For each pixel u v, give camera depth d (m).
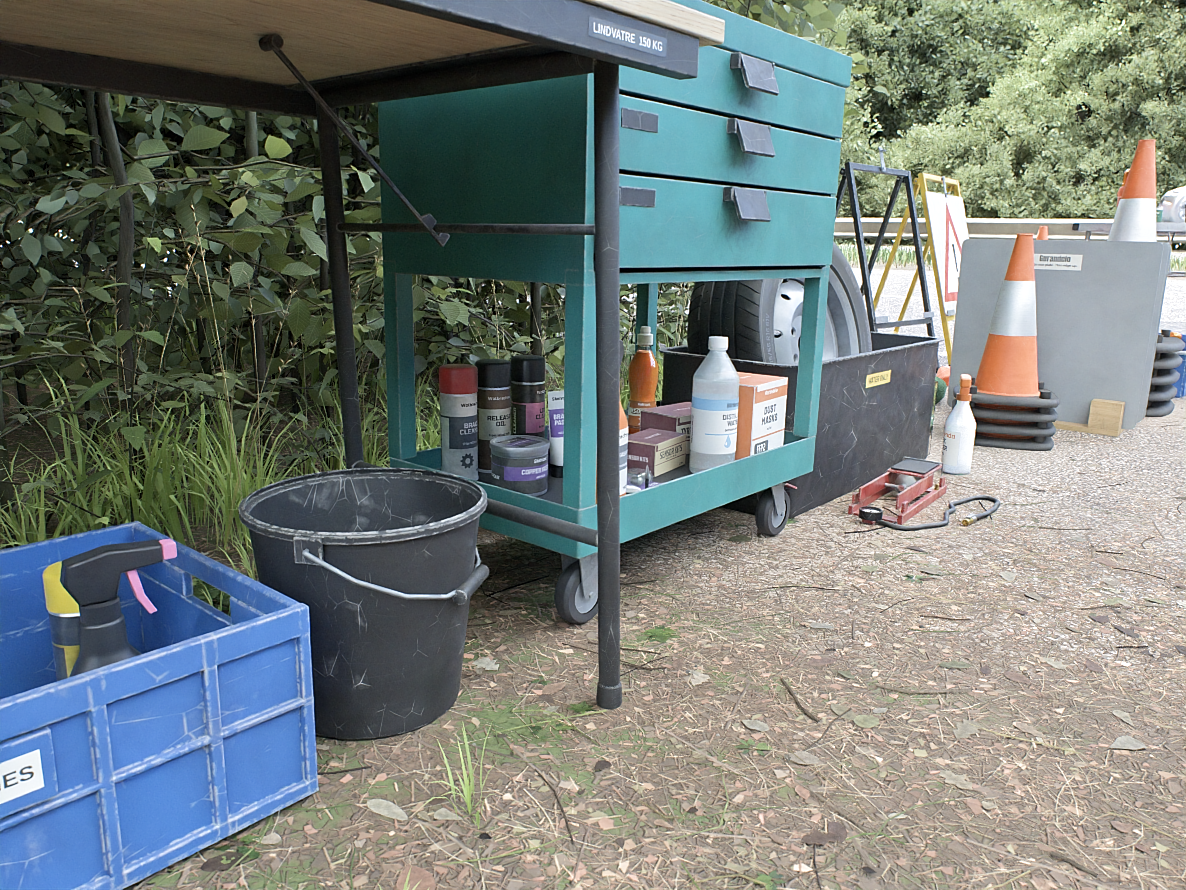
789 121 1.500
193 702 0.829
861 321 2.400
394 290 1.467
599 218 0.989
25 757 0.716
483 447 1.609
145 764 0.796
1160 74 23.777
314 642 1.016
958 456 2.343
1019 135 25.198
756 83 1.353
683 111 1.277
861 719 1.128
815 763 1.030
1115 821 0.937
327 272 2.167
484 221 1.304
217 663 0.832
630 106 1.189
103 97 1.563
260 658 0.875
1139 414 3.021
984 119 26.537
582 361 1.222
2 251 2.480
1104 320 2.892
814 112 1.557
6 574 1.036
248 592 0.955
